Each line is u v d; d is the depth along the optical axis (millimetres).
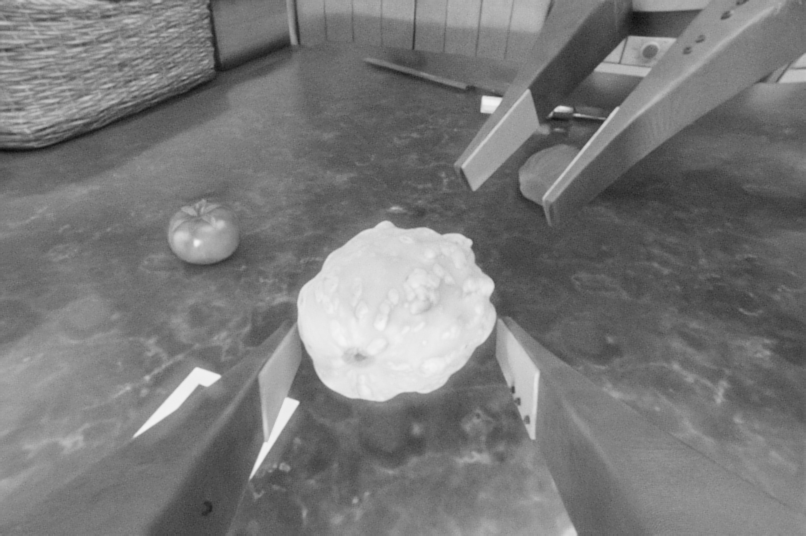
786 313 367
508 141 199
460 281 149
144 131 628
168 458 83
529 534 231
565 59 201
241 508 237
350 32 1702
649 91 161
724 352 331
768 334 347
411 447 267
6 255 402
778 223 474
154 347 322
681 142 643
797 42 169
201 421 96
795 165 583
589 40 205
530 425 126
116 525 68
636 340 339
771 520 70
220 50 1023
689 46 162
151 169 538
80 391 292
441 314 141
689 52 161
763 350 334
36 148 693
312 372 308
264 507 238
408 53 1008
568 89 211
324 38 1747
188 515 80
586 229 458
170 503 75
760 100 785
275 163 559
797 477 264
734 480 77
